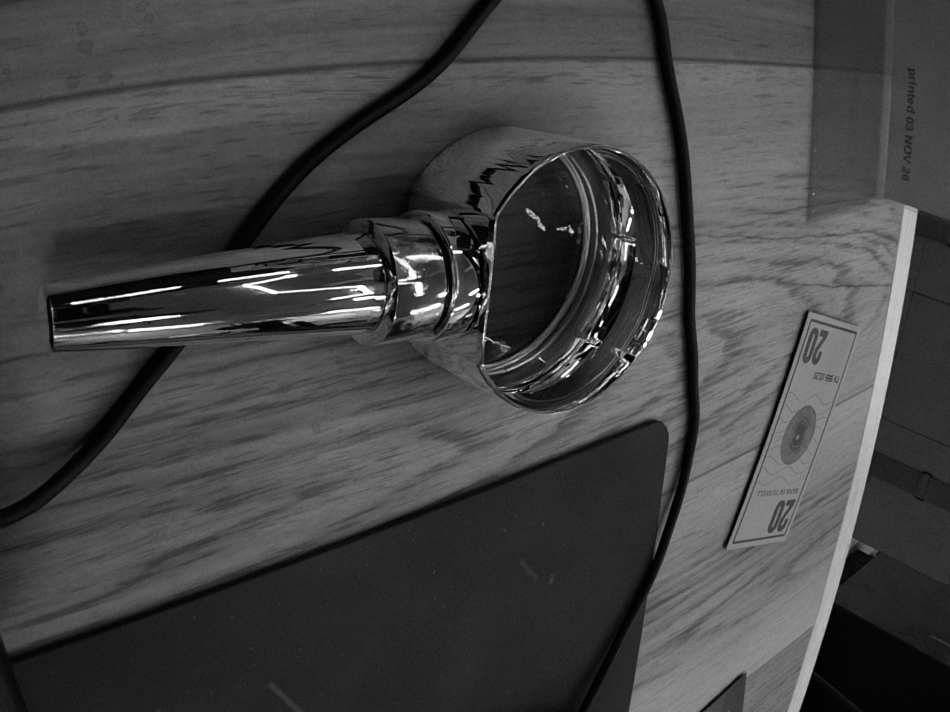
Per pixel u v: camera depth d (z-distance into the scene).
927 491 1.530
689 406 0.361
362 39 0.214
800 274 0.385
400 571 0.284
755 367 0.385
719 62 0.302
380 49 0.218
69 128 0.175
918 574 2.571
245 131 0.203
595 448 0.326
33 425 0.193
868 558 2.763
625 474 0.344
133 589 0.226
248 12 0.192
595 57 0.265
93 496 0.209
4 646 0.185
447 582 0.300
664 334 0.334
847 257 0.410
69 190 0.181
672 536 0.389
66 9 0.164
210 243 0.208
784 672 0.553
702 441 0.377
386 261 0.206
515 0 0.238
